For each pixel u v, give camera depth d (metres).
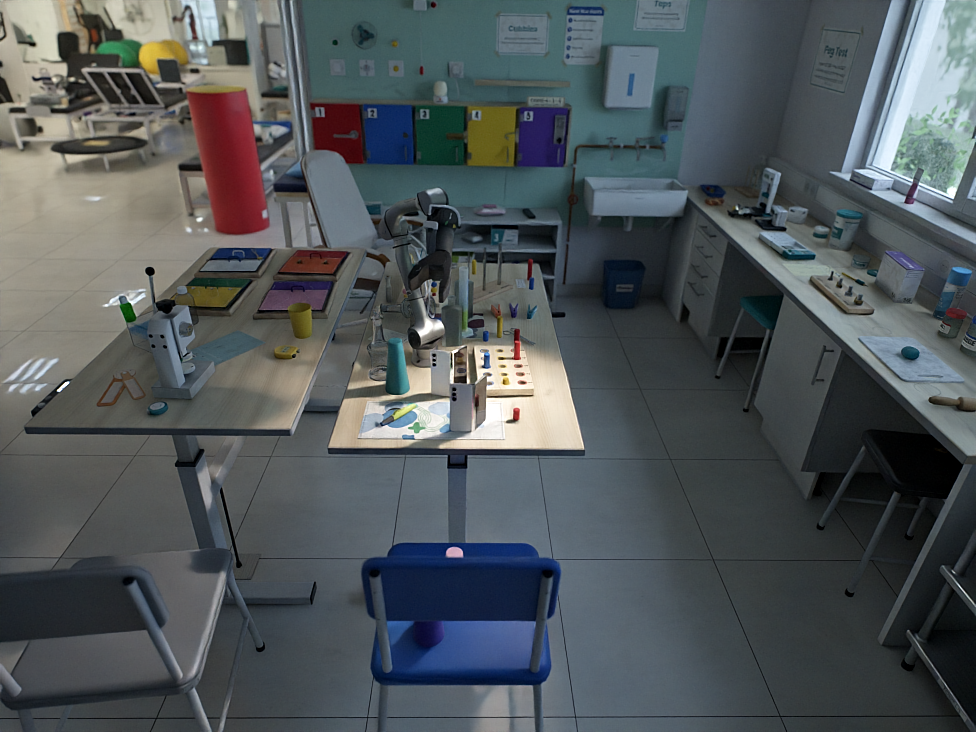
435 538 2.459
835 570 2.361
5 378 3.397
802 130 3.719
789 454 2.705
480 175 4.064
